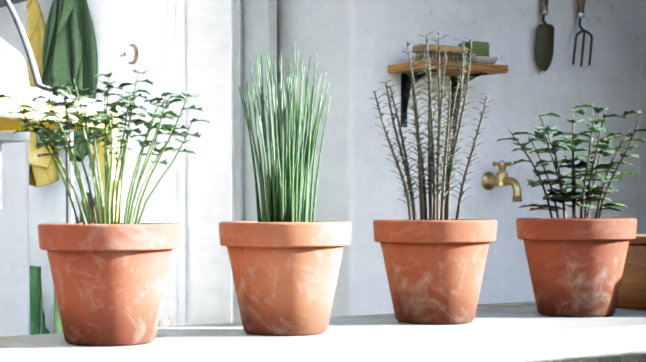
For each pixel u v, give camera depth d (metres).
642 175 4.558
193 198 5.349
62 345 1.448
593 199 1.793
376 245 3.970
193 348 1.410
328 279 1.542
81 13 5.514
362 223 3.941
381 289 3.983
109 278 1.414
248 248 1.527
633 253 1.923
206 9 5.365
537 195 4.309
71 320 1.438
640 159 4.552
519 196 4.092
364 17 3.931
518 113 4.259
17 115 1.963
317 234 1.511
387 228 1.676
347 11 3.914
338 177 3.955
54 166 5.750
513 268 4.260
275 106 1.540
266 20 4.128
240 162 4.230
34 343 1.471
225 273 5.435
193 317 5.359
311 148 1.570
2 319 3.351
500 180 4.137
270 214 1.558
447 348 1.517
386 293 3.993
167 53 5.226
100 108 2.225
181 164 5.267
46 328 5.502
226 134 5.425
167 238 1.433
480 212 4.183
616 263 1.784
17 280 3.370
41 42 5.712
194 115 5.344
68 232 1.408
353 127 3.920
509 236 4.249
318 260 1.525
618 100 4.492
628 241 1.804
